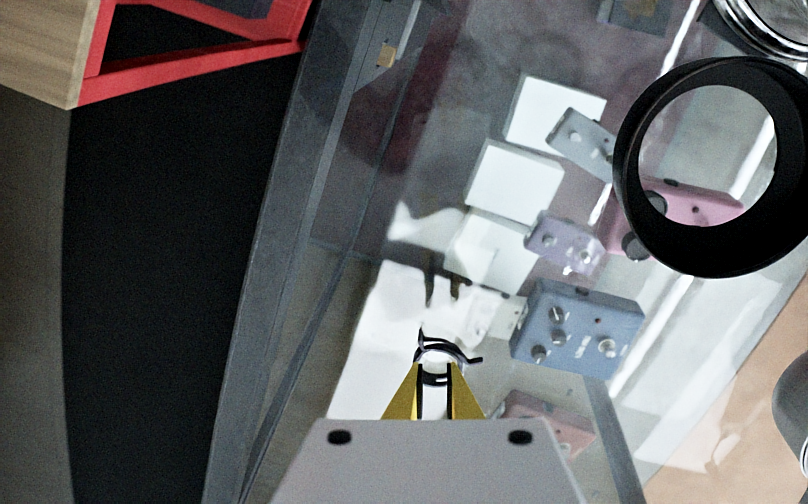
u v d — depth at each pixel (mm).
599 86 974
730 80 224
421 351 294
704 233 256
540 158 1022
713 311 1330
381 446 126
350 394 785
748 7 202
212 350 1507
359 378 825
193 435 1669
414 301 1094
